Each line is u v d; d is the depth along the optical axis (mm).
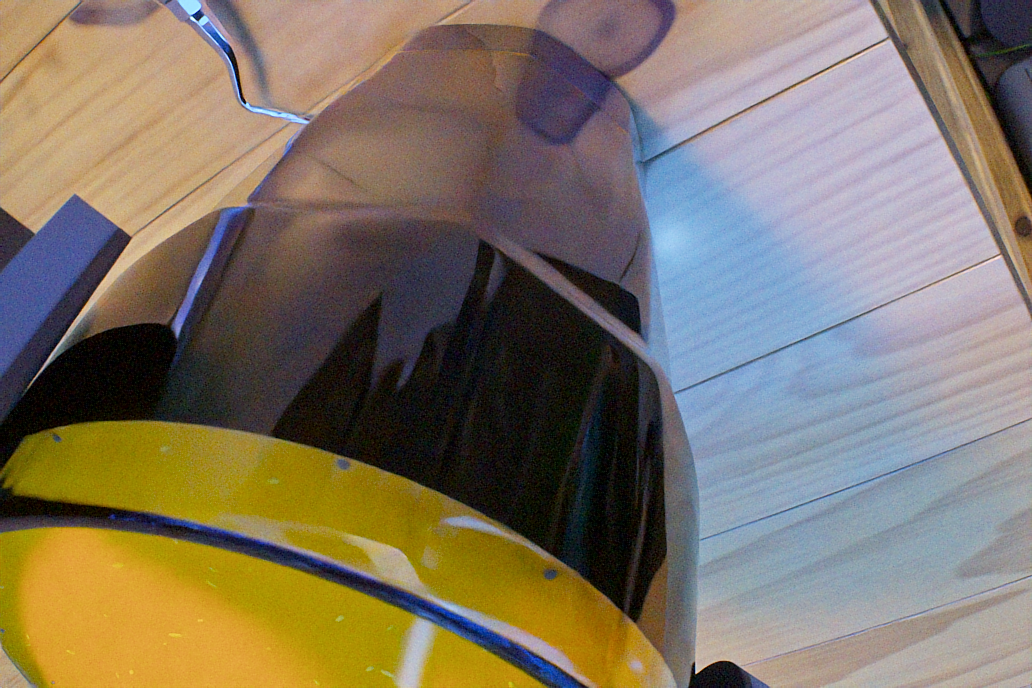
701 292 200
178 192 206
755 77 172
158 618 102
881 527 231
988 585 238
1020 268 447
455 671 98
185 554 94
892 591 244
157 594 99
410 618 94
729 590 253
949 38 837
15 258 79
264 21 180
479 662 96
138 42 186
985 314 192
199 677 108
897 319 196
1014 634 247
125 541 95
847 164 178
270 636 100
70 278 82
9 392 69
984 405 205
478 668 97
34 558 100
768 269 195
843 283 193
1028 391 201
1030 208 666
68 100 197
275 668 104
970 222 181
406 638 96
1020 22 927
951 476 218
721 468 228
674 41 170
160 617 102
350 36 180
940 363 201
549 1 170
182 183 205
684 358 211
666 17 168
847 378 207
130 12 183
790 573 245
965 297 190
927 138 172
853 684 269
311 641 99
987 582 237
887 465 219
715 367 211
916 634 253
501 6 172
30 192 213
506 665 96
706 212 189
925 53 622
